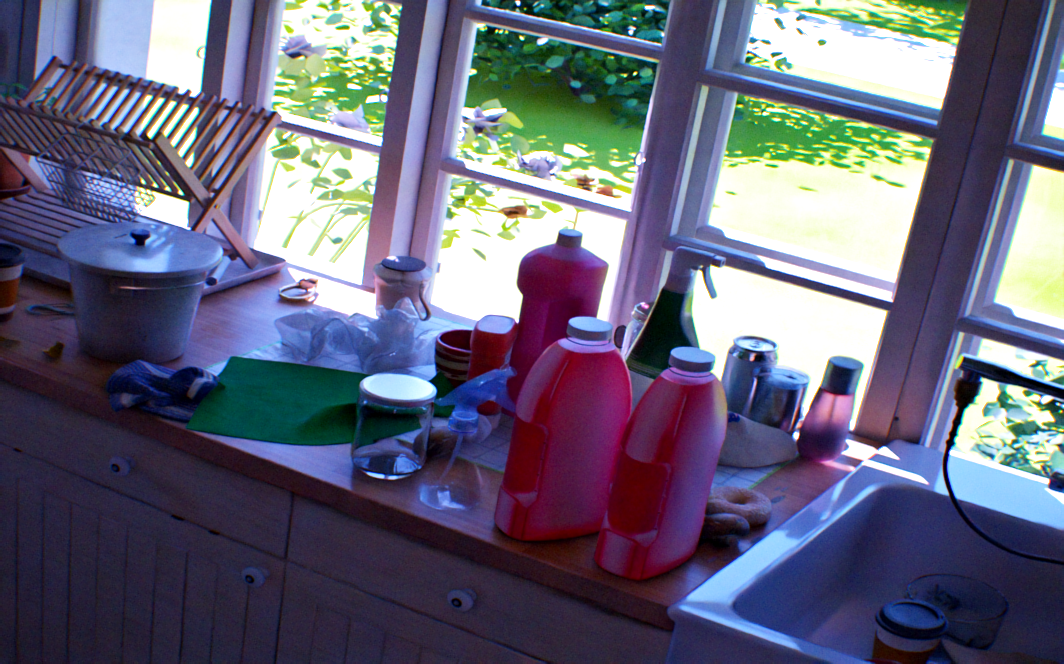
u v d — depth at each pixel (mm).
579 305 2281
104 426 2273
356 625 2162
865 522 2247
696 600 1897
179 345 2378
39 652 2507
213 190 2628
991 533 2208
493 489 2131
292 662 2242
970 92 2198
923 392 2363
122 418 2233
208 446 2171
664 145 2439
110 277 2262
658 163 2452
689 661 1884
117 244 2333
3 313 2429
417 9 2602
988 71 2177
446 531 2025
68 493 2353
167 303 2310
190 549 2266
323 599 2176
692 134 2421
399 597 2111
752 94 2350
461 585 2057
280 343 2490
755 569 1982
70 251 2292
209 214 2592
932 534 2249
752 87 2347
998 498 2242
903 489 2251
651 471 1886
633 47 2509
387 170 2721
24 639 2515
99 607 2400
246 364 2399
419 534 2047
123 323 2309
